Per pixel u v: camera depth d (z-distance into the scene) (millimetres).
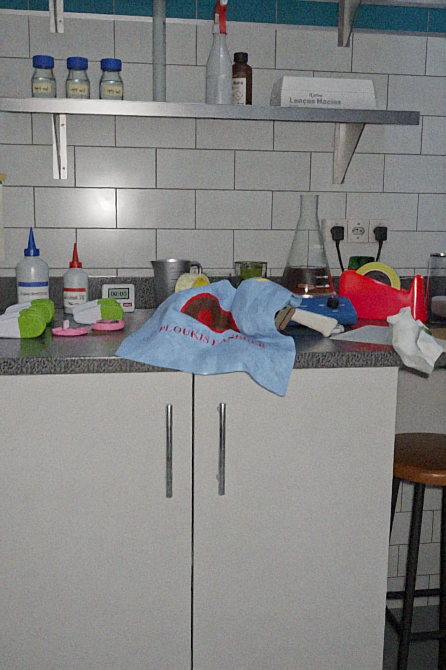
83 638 1369
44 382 1278
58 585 1344
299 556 1411
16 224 1823
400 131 1938
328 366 1325
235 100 1767
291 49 1858
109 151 1829
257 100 1866
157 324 1334
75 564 1342
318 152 1913
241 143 1877
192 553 1427
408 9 1888
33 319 1411
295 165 1909
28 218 1825
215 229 1904
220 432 1300
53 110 1583
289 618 1430
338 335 1498
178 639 1400
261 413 1351
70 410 1293
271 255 1939
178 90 1831
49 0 1744
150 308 1881
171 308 1337
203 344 1304
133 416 1313
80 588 1352
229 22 1821
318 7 1852
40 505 1313
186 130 1850
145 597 1375
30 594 1338
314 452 1380
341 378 1364
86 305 1685
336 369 1360
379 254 1923
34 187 1815
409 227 1986
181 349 1279
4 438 1283
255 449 1361
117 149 1831
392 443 1403
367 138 1927
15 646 1350
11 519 1309
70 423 1297
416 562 1610
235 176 1889
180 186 1871
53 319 1672
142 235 1876
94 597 1359
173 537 1364
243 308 1376
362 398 1378
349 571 1434
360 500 1412
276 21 1841
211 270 1920
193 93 1838
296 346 1372
